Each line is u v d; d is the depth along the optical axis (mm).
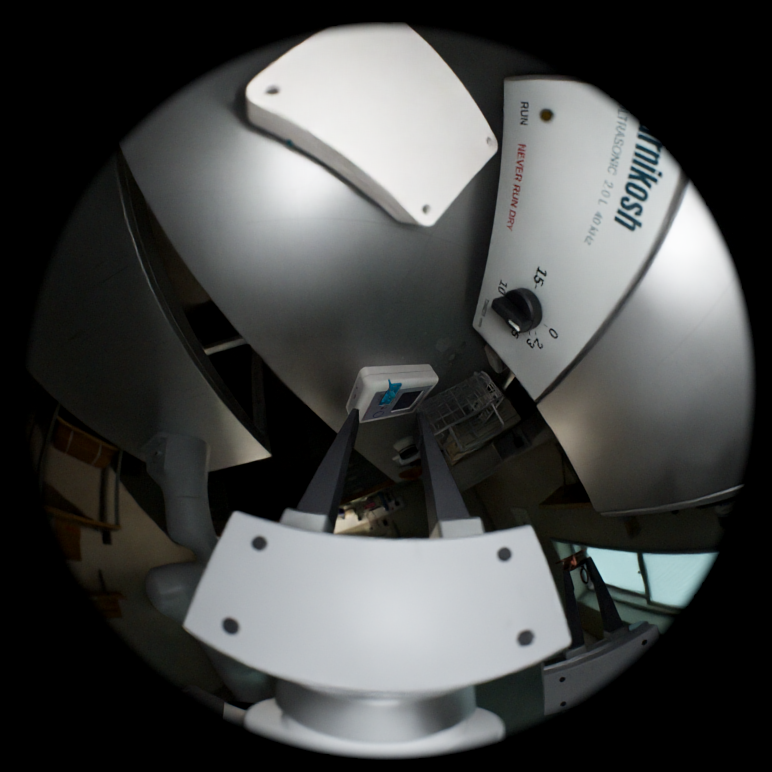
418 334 182
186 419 297
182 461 295
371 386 179
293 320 119
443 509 94
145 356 168
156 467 261
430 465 123
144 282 110
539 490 723
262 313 105
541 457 666
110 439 191
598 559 454
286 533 60
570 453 111
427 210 66
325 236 86
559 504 448
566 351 93
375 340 166
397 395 207
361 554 57
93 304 68
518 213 75
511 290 104
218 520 1136
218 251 65
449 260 126
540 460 676
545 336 105
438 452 134
